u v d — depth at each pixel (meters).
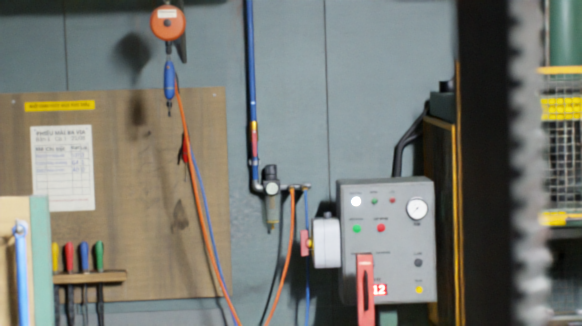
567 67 4.221
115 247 4.915
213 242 4.818
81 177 4.885
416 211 4.540
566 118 4.270
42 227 2.809
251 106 4.849
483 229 0.648
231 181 4.936
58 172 4.879
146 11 4.868
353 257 4.546
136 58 4.879
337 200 4.649
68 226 4.898
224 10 4.884
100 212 4.901
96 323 4.929
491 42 0.637
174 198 4.913
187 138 4.574
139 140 4.888
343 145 4.950
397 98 4.948
